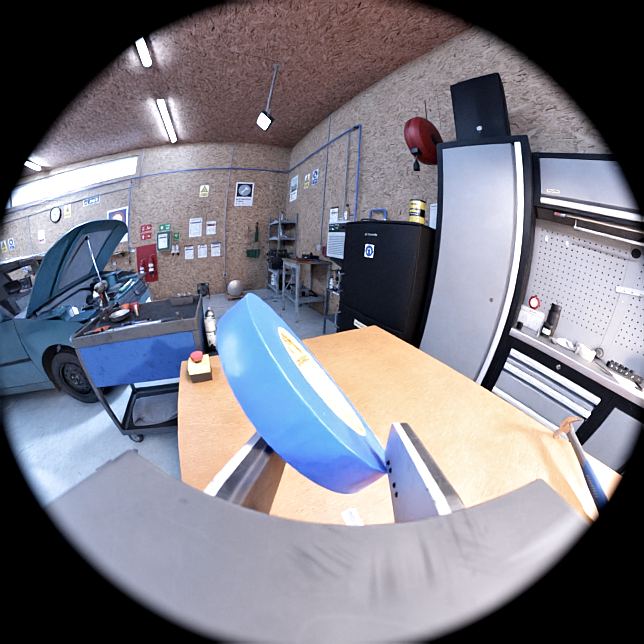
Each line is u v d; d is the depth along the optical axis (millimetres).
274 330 94
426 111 993
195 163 2828
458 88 459
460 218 856
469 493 222
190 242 3566
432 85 771
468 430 383
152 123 1377
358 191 2169
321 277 3295
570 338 555
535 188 475
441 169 842
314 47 722
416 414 462
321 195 2918
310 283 3583
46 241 1258
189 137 2280
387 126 1448
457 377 610
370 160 1848
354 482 58
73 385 750
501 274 721
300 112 2140
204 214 3481
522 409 616
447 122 898
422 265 1116
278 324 121
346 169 2210
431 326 1186
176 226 3249
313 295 3254
